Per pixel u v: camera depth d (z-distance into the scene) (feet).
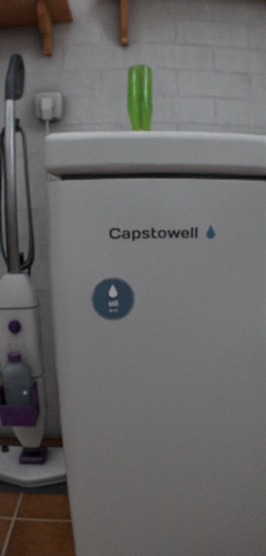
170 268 1.741
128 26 3.346
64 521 2.931
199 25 3.357
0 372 4.032
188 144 1.618
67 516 2.992
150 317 1.785
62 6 2.976
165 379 1.851
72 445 1.921
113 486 1.975
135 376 1.843
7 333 3.232
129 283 1.749
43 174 3.630
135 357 1.823
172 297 1.769
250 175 1.705
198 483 1.990
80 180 1.649
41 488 3.325
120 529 2.045
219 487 2.002
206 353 1.831
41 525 2.869
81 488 1.974
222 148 1.625
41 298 3.880
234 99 3.530
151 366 1.835
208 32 3.375
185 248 1.725
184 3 3.301
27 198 3.142
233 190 1.677
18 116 3.501
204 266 1.744
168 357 1.828
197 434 1.922
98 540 2.061
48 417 4.155
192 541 2.087
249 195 1.684
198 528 2.064
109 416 1.884
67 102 3.492
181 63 3.443
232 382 1.868
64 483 3.411
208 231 1.710
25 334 3.239
